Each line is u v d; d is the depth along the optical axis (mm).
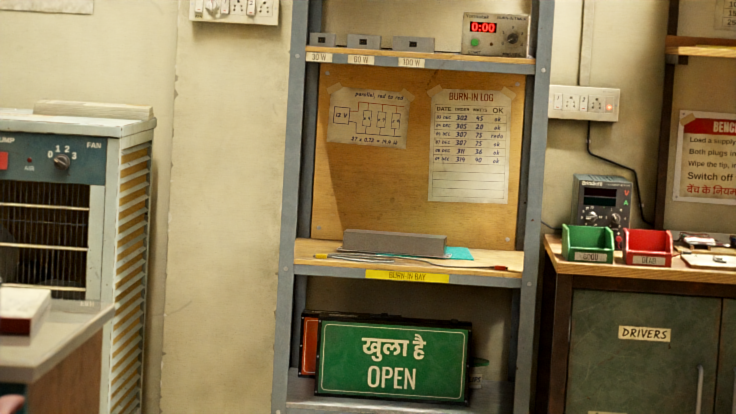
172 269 4840
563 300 4253
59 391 2822
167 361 4862
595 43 4818
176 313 4850
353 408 4427
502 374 4905
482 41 4383
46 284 4524
